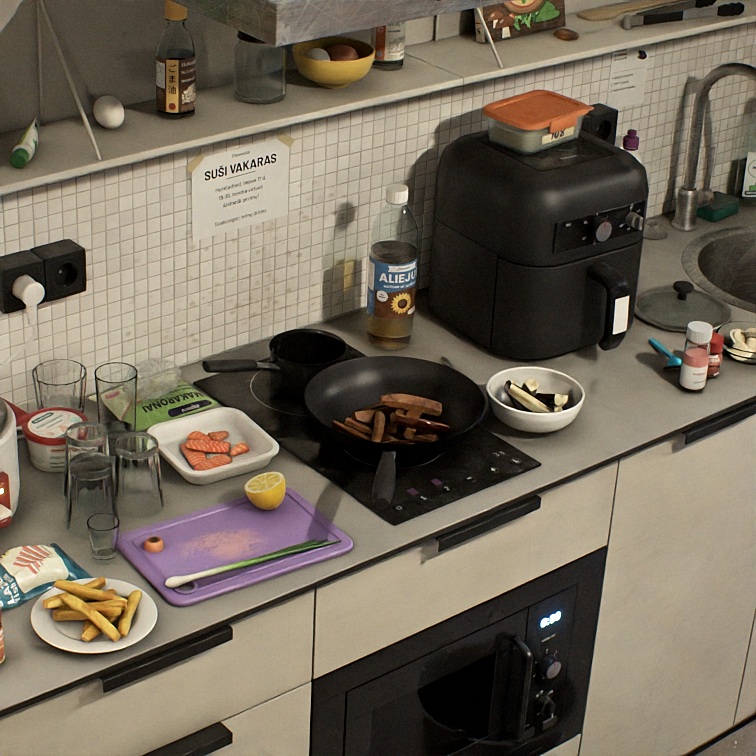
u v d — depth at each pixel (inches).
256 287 117.54
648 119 136.60
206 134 101.59
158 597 93.37
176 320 114.25
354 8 88.84
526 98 119.97
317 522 100.07
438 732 110.91
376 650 102.62
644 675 123.06
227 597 93.70
